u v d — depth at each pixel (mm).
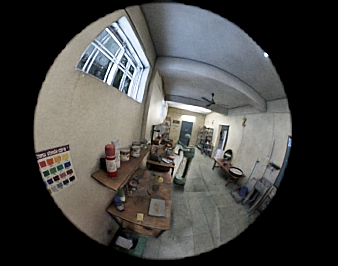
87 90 273
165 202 696
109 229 257
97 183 397
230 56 578
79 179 239
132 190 788
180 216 973
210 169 3056
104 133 503
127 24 183
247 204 585
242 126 2198
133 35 363
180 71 1187
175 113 6861
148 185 962
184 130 6950
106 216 349
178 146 6431
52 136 99
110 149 377
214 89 2016
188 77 1333
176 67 1148
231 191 1368
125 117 775
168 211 564
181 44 753
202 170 2985
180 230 612
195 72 1121
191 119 6762
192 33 458
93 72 1287
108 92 452
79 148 280
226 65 848
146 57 813
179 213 1058
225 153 3040
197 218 858
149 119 1417
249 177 1167
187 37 567
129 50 609
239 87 1018
